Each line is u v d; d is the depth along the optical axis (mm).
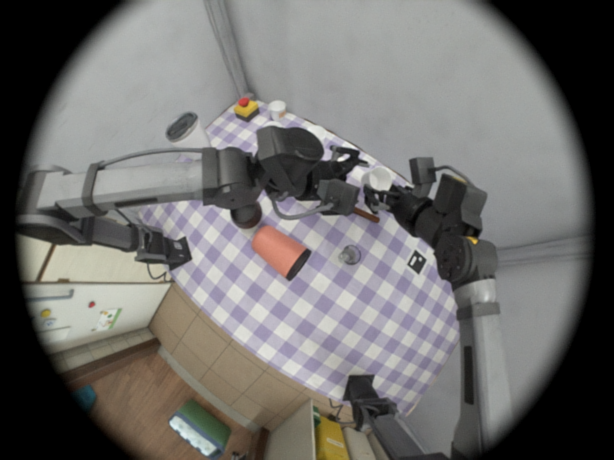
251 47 380
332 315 446
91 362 460
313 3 203
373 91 349
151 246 338
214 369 1042
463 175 190
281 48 351
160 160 500
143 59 235
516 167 220
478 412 65
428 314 437
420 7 131
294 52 347
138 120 337
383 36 211
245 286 464
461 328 132
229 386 1007
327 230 501
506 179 258
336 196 257
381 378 392
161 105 374
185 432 685
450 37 143
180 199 199
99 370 472
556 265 209
